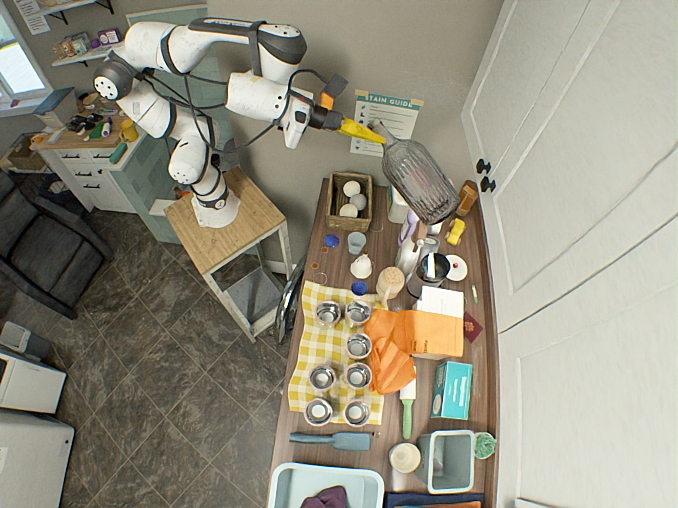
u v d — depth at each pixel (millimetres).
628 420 218
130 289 2026
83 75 1585
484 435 781
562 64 367
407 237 1014
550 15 387
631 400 221
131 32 472
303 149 1190
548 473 310
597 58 295
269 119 574
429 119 987
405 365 901
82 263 1793
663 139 209
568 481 270
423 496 727
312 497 728
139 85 622
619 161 277
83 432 1489
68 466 1356
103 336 1831
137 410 1627
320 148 1177
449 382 840
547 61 408
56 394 1506
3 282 1911
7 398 1107
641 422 201
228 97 525
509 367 474
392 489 761
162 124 714
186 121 771
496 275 582
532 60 467
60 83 1617
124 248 2187
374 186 1308
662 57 193
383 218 1227
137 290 2028
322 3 677
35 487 1048
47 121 1551
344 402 886
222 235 1094
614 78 270
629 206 257
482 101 722
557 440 316
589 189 335
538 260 452
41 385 1379
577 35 320
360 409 859
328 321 990
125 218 2328
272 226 1127
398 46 770
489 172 657
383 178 1282
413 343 863
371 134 616
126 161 1523
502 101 606
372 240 1173
